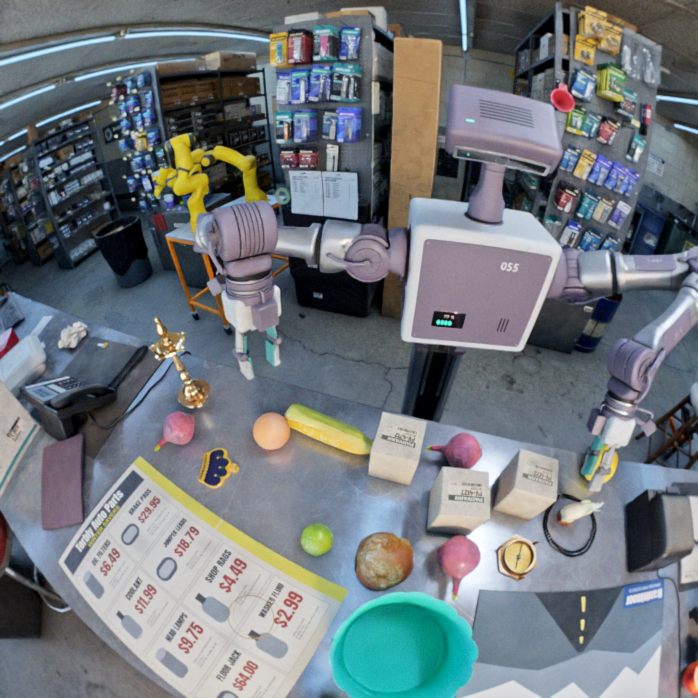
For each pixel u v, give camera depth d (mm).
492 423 1799
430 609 375
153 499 538
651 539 340
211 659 327
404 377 2092
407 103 1497
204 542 485
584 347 2168
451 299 596
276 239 372
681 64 642
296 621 393
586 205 1409
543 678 261
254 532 510
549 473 462
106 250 2704
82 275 3514
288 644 362
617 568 378
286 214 2067
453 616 325
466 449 551
